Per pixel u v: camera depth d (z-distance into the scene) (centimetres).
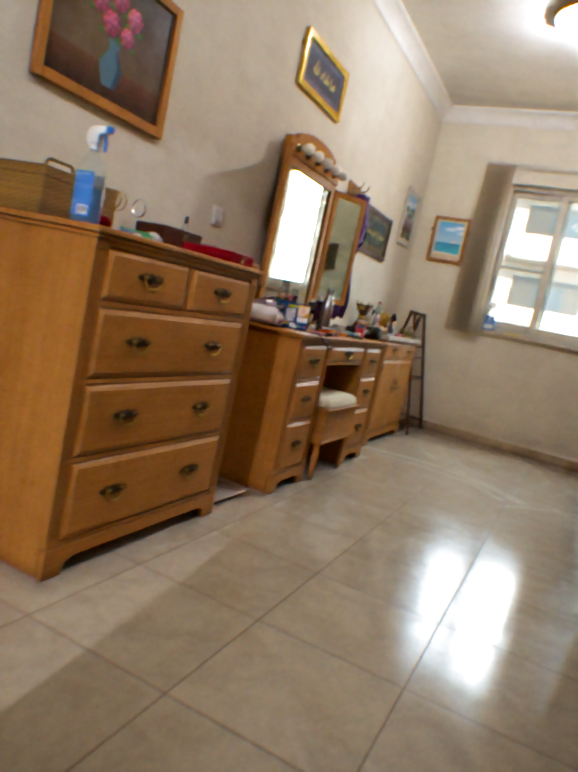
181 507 225.1
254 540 229.0
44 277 165.2
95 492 179.9
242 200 297.4
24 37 176.7
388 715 143.8
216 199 278.4
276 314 289.8
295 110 320.8
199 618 168.0
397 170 480.4
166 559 198.6
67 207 175.5
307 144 311.4
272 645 162.5
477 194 540.8
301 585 200.6
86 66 196.6
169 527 224.3
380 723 140.3
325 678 153.0
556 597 236.0
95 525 183.8
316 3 313.2
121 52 207.8
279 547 227.4
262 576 201.1
